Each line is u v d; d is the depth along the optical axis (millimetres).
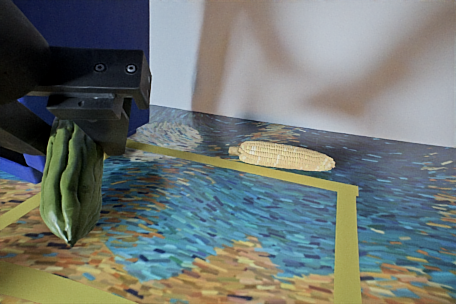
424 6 509
